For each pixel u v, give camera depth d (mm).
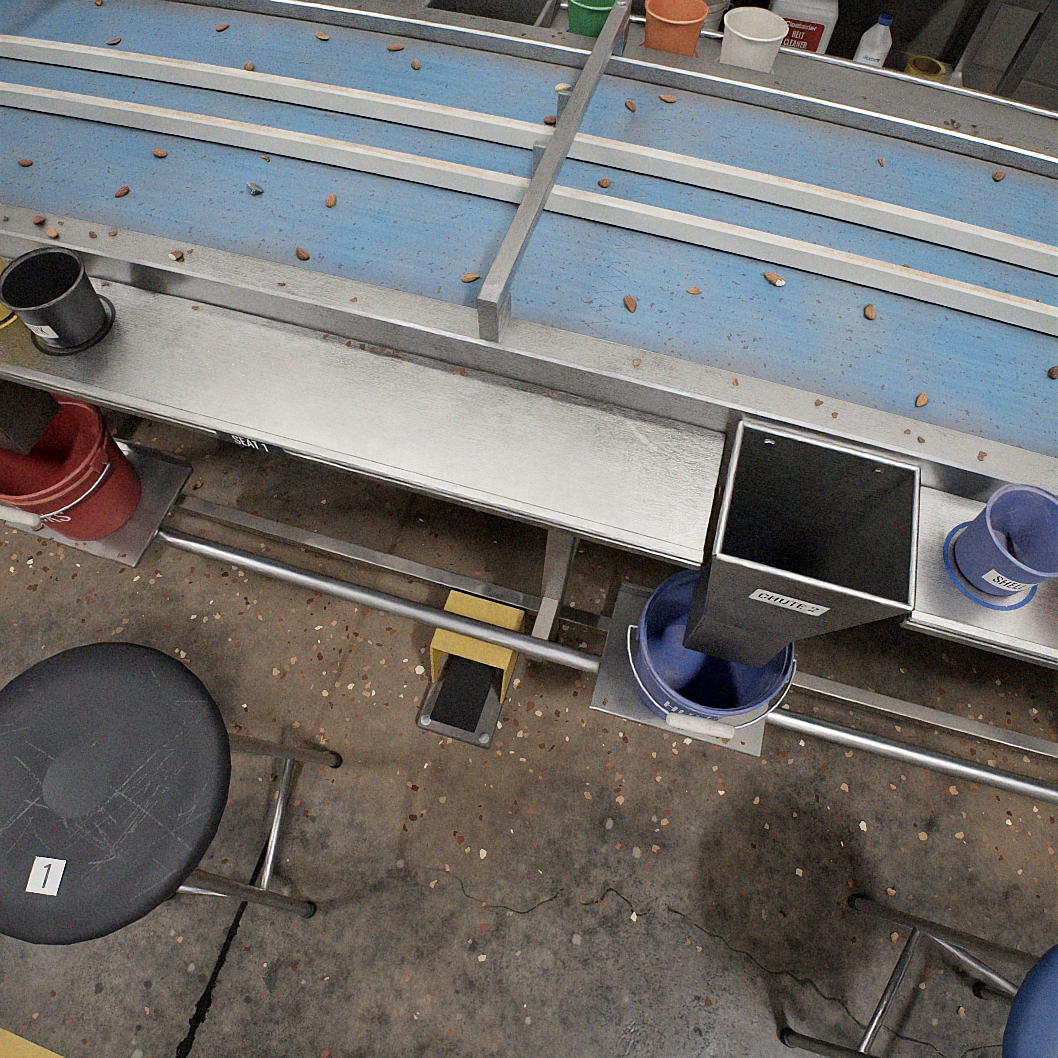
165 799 761
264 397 724
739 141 911
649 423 722
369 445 701
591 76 825
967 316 781
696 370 700
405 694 1450
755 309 774
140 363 741
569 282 784
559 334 716
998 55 2168
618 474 693
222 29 1002
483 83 954
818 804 1371
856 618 668
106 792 764
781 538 815
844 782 1391
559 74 968
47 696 806
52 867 723
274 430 706
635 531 665
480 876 1299
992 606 640
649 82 966
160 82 944
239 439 701
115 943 1225
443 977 1222
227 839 1313
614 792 1374
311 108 920
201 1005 1187
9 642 1471
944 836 1347
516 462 696
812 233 834
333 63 969
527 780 1380
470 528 1626
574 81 962
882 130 927
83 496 1094
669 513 675
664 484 690
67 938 700
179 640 1486
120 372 735
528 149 889
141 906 717
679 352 742
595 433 714
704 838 1339
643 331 754
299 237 806
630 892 1293
